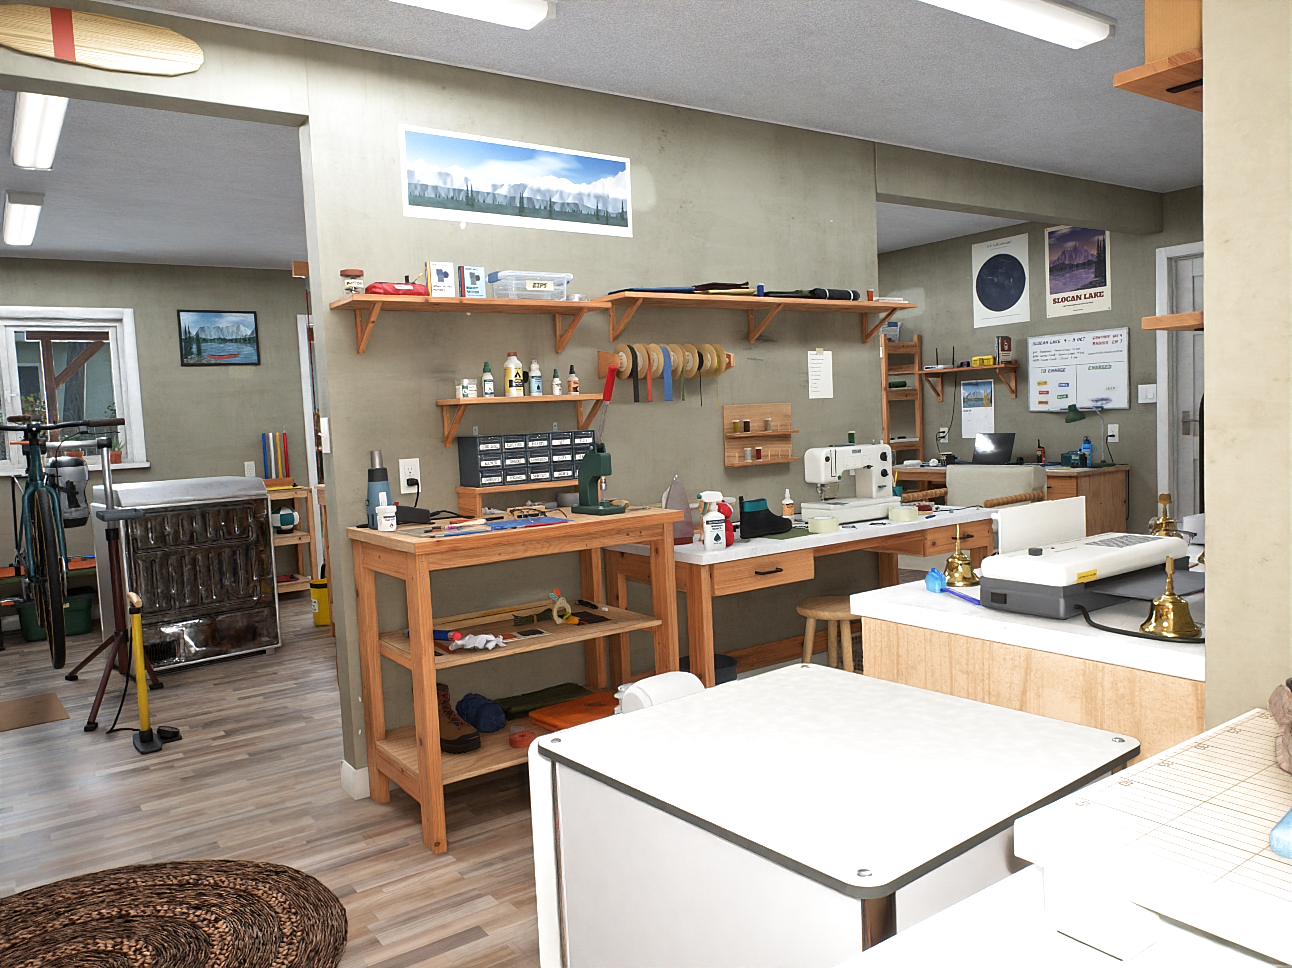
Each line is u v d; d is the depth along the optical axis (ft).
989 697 4.589
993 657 4.552
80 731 13.229
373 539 9.470
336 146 10.020
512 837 9.218
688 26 9.971
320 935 7.561
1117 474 20.169
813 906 2.449
